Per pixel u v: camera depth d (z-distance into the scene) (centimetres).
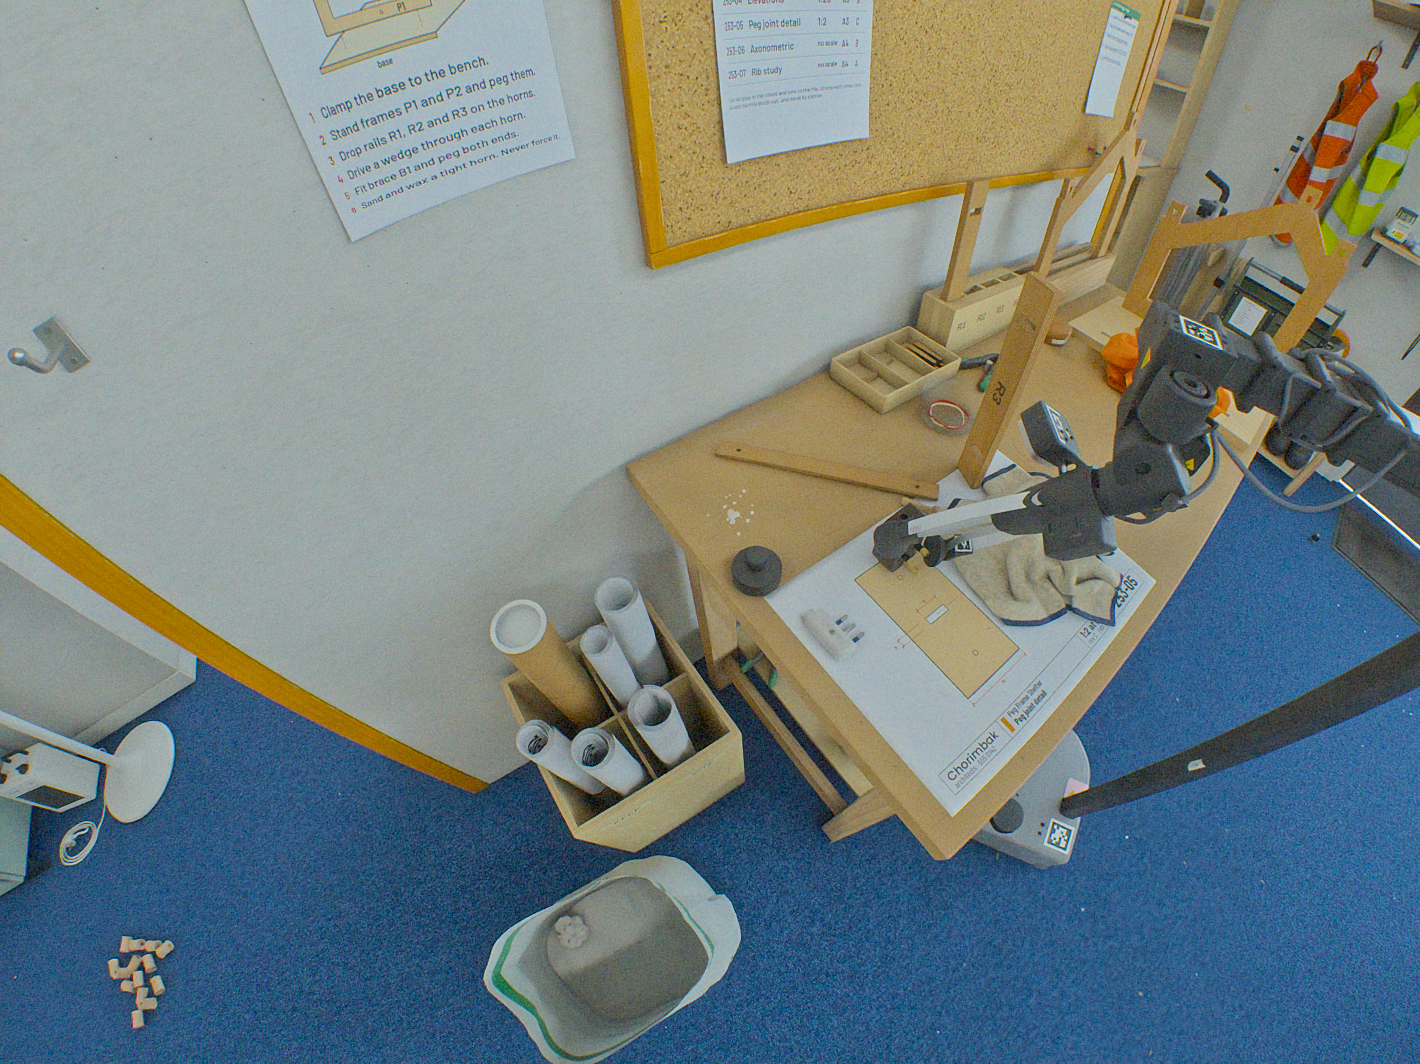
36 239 18.0
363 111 27.9
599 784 81.6
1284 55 105.1
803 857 101.4
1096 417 74.7
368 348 40.7
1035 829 87.6
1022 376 50.9
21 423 22.7
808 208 57.8
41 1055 49.1
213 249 27.2
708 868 100.6
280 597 49.5
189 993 70.3
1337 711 36.2
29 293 19.3
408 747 82.8
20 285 18.6
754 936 91.3
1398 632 116.0
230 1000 71.7
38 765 80.8
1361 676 33.9
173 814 97.8
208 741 112.7
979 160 67.4
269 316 33.1
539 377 54.5
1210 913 80.9
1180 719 111.6
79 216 19.4
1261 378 27.5
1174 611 132.0
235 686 124.5
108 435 28.4
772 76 42.8
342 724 68.2
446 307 43.0
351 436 44.8
